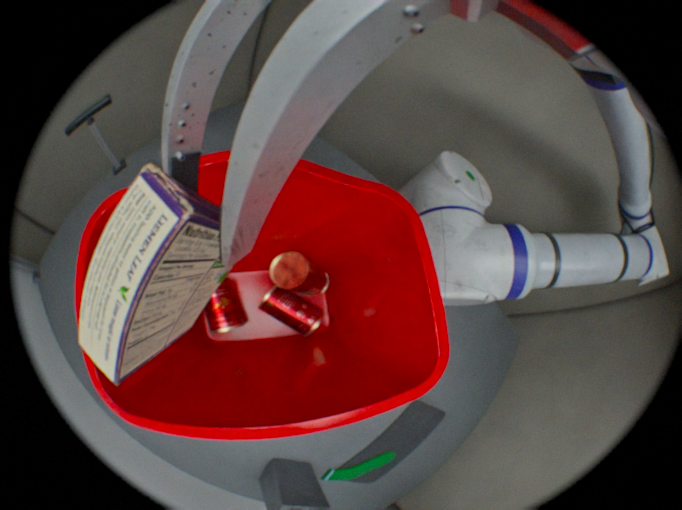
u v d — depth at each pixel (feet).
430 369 0.497
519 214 1.927
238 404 0.368
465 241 0.867
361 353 0.817
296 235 0.909
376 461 0.996
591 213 1.074
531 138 1.138
